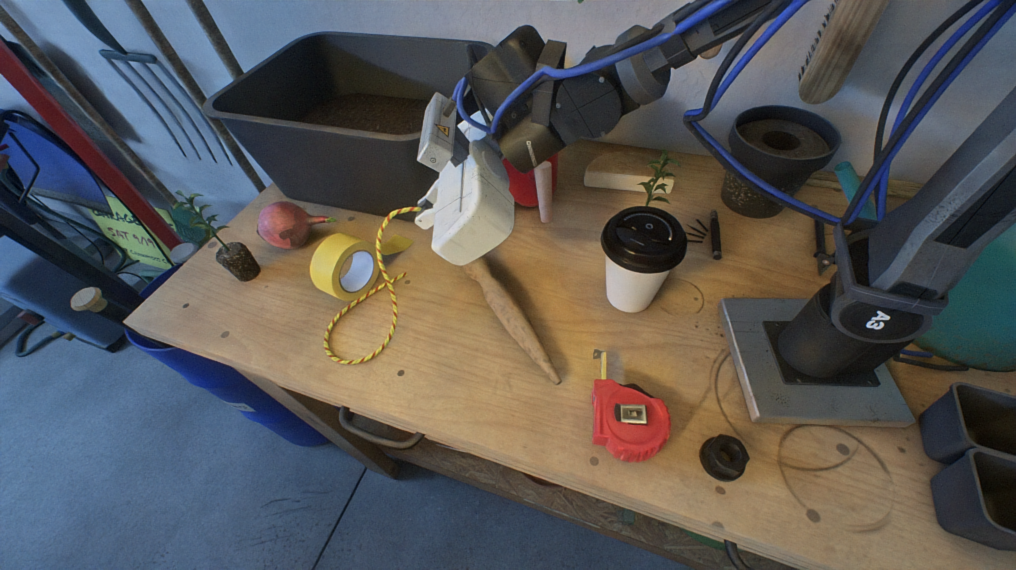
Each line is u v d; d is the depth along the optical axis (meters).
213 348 0.532
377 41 0.705
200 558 1.170
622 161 0.670
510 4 0.635
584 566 1.098
